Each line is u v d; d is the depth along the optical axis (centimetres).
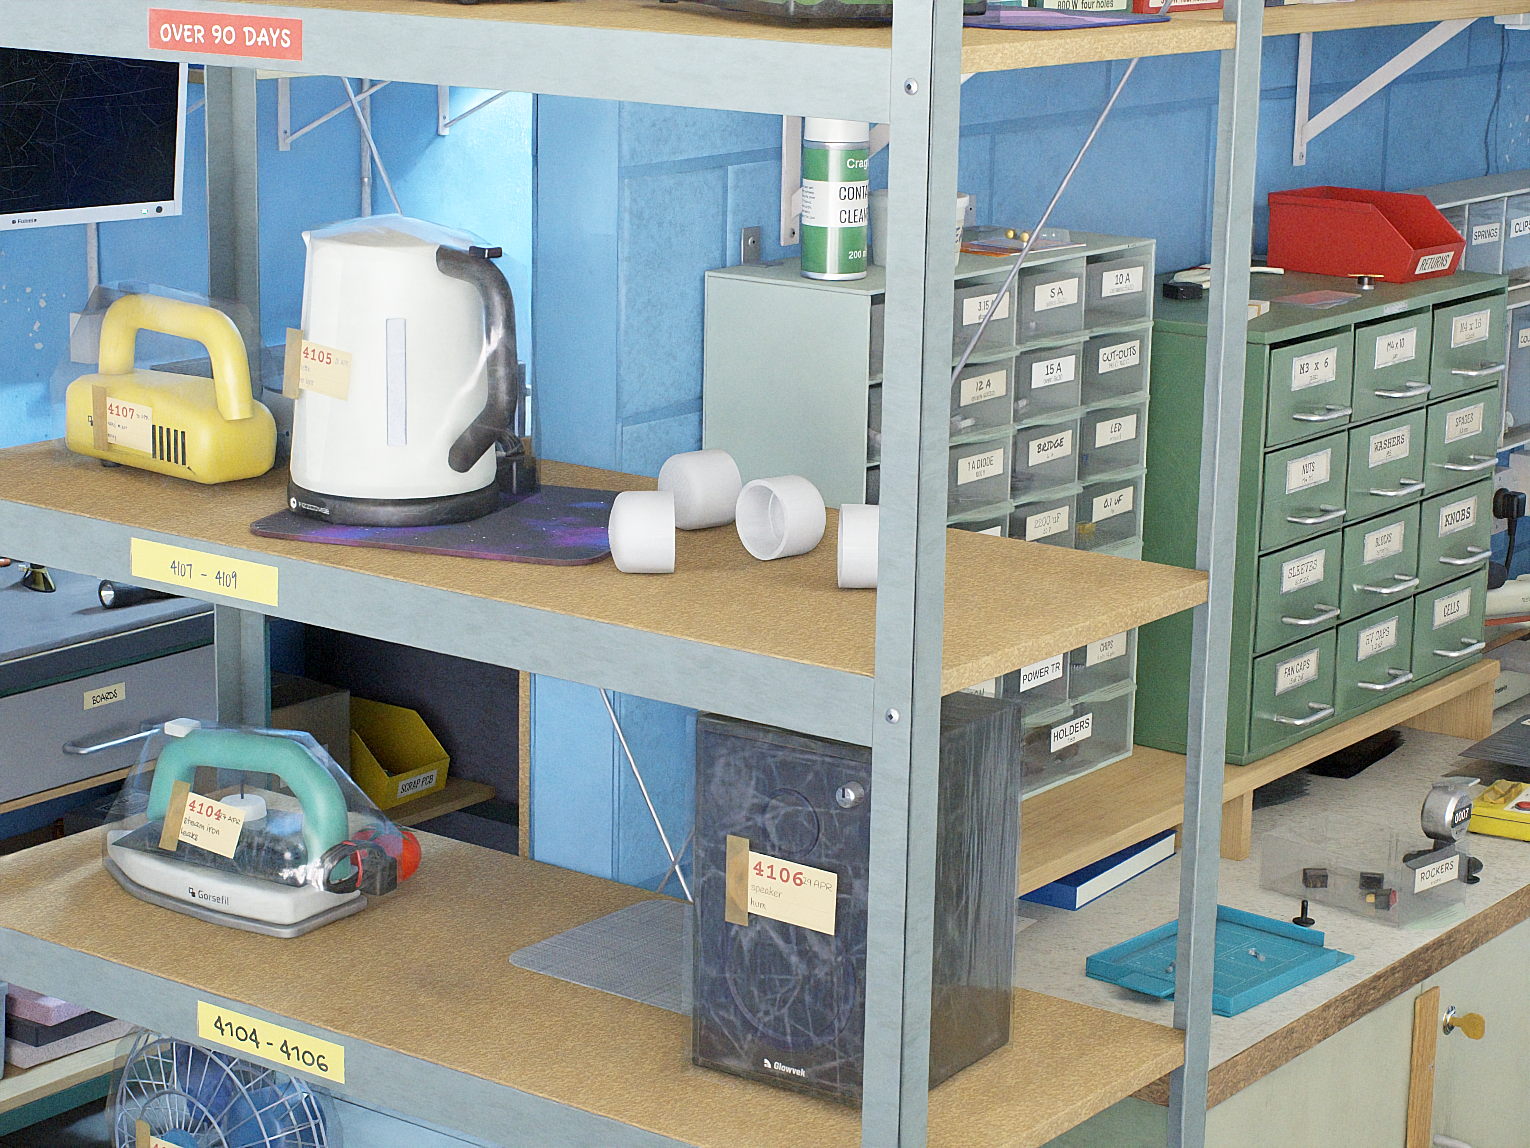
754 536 234.5
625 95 206.2
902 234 195.6
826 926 220.3
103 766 418.5
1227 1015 262.2
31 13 237.3
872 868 204.8
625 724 269.1
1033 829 281.3
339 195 545.6
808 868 220.3
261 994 243.2
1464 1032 288.0
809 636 211.8
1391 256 323.6
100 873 269.7
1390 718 321.4
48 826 509.4
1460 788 325.5
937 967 224.7
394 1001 242.4
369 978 247.0
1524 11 328.0
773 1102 224.9
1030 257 279.5
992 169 301.1
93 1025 429.6
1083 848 276.6
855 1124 221.4
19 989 427.4
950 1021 227.3
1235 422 228.5
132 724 421.4
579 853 273.5
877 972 205.9
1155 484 301.3
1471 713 342.0
